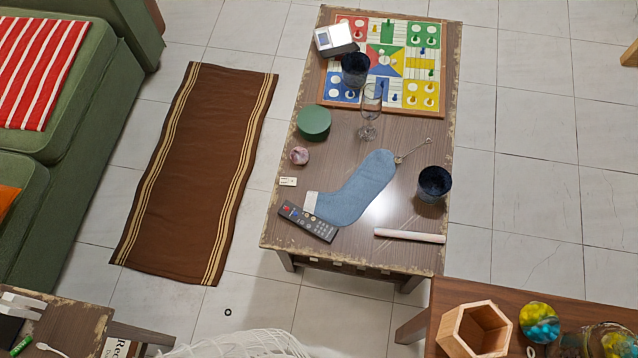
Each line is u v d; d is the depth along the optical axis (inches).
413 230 46.39
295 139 51.43
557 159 67.60
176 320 59.12
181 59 77.96
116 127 66.09
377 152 50.30
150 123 72.48
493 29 78.85
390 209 47.45
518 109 71.60
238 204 65.48
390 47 56.20
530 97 72.52
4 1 62.21
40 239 53.71
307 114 50.39
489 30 78.78
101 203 66.67
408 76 54.21
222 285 60.95
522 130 69.93
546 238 62.41
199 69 76.38
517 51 76.62
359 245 45.88
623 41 76.99
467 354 25.28
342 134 51.53
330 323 58.43
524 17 79.87
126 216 65.66
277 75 75.34
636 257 60.86
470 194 65.58
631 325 29.63
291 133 51.78
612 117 70.49
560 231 62.78
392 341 57.25
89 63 57.21
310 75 55.25
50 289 56.96
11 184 49.55
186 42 79.58
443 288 31.09
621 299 58.54
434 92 53.10
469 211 64.46
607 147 68.23
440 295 30.89
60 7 61.18
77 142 57.76
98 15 61.28
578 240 62.14
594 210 63.95
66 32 58.38
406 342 53.24
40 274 54.66
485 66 75.43
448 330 26.81
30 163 51.03
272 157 69.15
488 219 63.86
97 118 61.16
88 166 60.90
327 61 55.37
